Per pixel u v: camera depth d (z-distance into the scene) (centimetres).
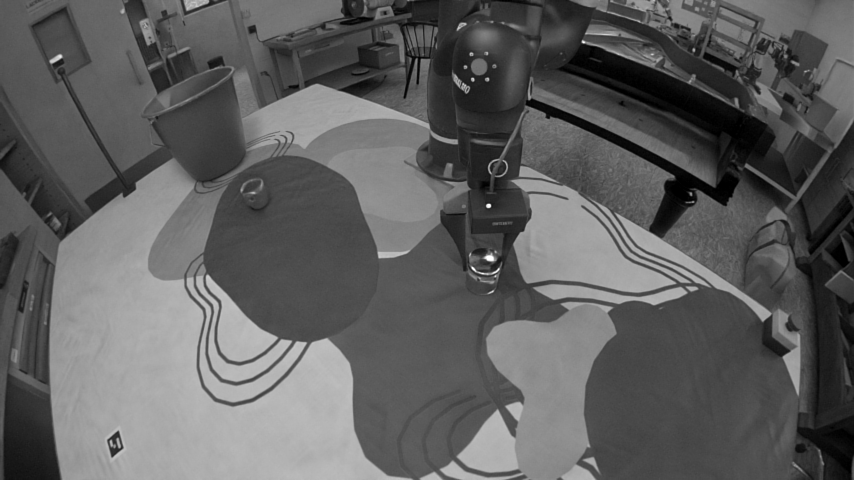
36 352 46.4
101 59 141.5
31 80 99.5
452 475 34.4
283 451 35.7
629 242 60.7
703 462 29.8
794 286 133.5
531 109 283.4
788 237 118.3
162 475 29.5
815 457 62.2
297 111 107.3
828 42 202.5
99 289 52.9
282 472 33.5
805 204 176.8
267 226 66.2
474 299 53.2
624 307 50.4
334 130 94.5
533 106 131.9
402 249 61.0
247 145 92.6
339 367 45.2
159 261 59.4
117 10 130.7
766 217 145.9
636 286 53.2
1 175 65.7
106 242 64.2
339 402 41.4
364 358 46.3
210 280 56.0
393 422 39.6
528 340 47.6
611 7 619.8
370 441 37.6
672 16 520.6
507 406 40.7
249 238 63.9
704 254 158.9
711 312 47.5
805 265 136.4
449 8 49.6
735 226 175.0
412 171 77.8
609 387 41.0
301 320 50.6
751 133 72.3
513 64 29.9
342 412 40.4
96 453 28.2
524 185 73.5
